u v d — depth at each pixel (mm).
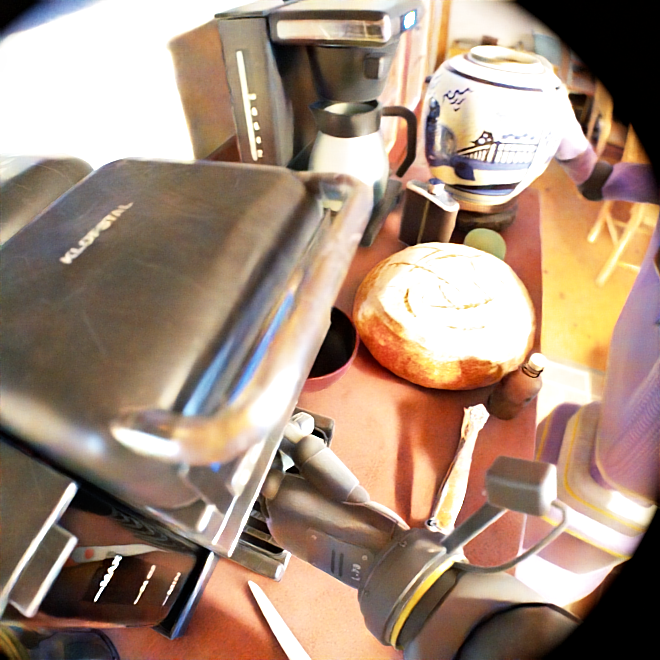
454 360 399
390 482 385
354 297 558
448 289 415
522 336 404
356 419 434
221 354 120
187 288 125
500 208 566
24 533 138
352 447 413
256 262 138
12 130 369
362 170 565
